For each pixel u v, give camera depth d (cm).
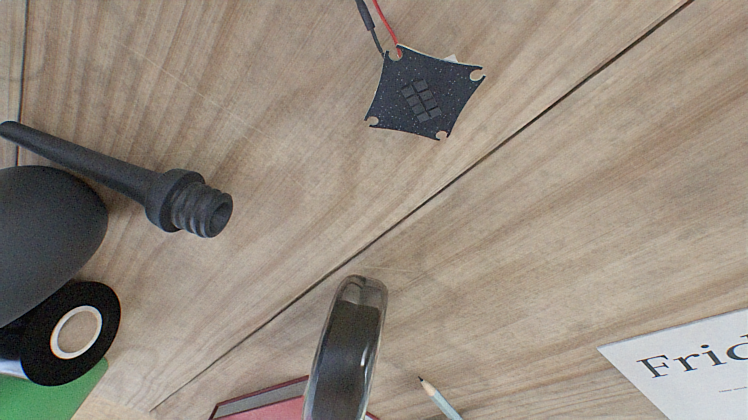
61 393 28.0
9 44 13.5
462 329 20.3
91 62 13.4
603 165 12.5
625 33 10.0
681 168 12.1
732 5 9.2
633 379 20.4
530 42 10.5
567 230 14.6
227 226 18.0
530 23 10.2
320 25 11.2
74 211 15.8
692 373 19.1
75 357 21.9
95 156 15.0
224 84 13.0
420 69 10.3
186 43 12.3
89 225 16.4
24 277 14.0
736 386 19.2
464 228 15.5
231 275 20.7
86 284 22.1
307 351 25.1
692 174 12.2
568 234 14.7
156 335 27.6
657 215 13.5
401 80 10.6
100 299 23.2
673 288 15.6
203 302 23.2
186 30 12.0
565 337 19.1
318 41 11.5
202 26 11.8
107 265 22.3
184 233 18.9
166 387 34.7
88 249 16.6
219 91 13.2
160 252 20.4
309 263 18.8
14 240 13.7
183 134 14.8
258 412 29.6
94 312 22.8
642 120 11.4
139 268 21.9
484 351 21.3
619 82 10.8
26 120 15.7
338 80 12.2
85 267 22.9
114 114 14.7
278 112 13.4
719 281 15.0
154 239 19.7
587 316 17.8
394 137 13.2
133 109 14.4
